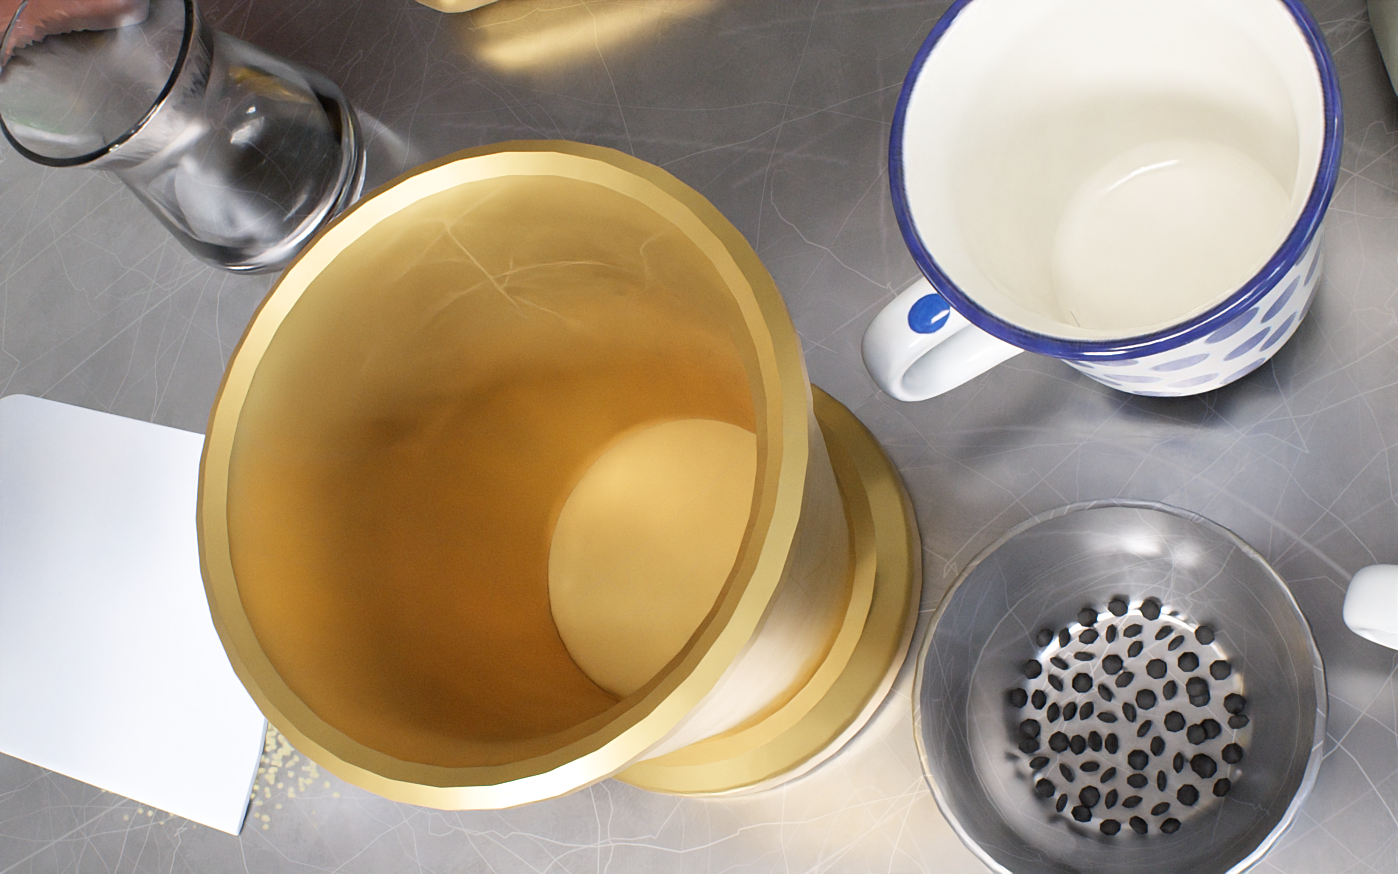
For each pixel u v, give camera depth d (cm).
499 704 35.2
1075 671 38.1
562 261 34.2
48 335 51.2
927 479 40.5
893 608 38.5
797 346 29.1
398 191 32.5
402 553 36.3
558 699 37.1
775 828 39.6
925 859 38.3
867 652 38.3
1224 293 30.4
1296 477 37.6
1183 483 38.4
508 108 47.4
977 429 40.4
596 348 37.5
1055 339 30.9
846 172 43.3
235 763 44.7
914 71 33.0
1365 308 37.9
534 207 32.4
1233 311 29.7
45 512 49.1
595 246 33.2
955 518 40.0
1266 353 35.9
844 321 42.3
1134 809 36.9
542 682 37.7
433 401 36.5
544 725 34.7
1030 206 37.9
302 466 33.8
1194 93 36.4
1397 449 37.0
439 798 29.1
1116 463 39.0
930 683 35.9
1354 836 35.3
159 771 45.5
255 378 33.0
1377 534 36.7
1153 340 30.1
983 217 35.4
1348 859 35.2
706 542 39.6
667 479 40.4
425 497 37.1
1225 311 29.7
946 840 38.2
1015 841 35.8
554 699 37.0
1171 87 36.5
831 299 42.5
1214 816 35.9
